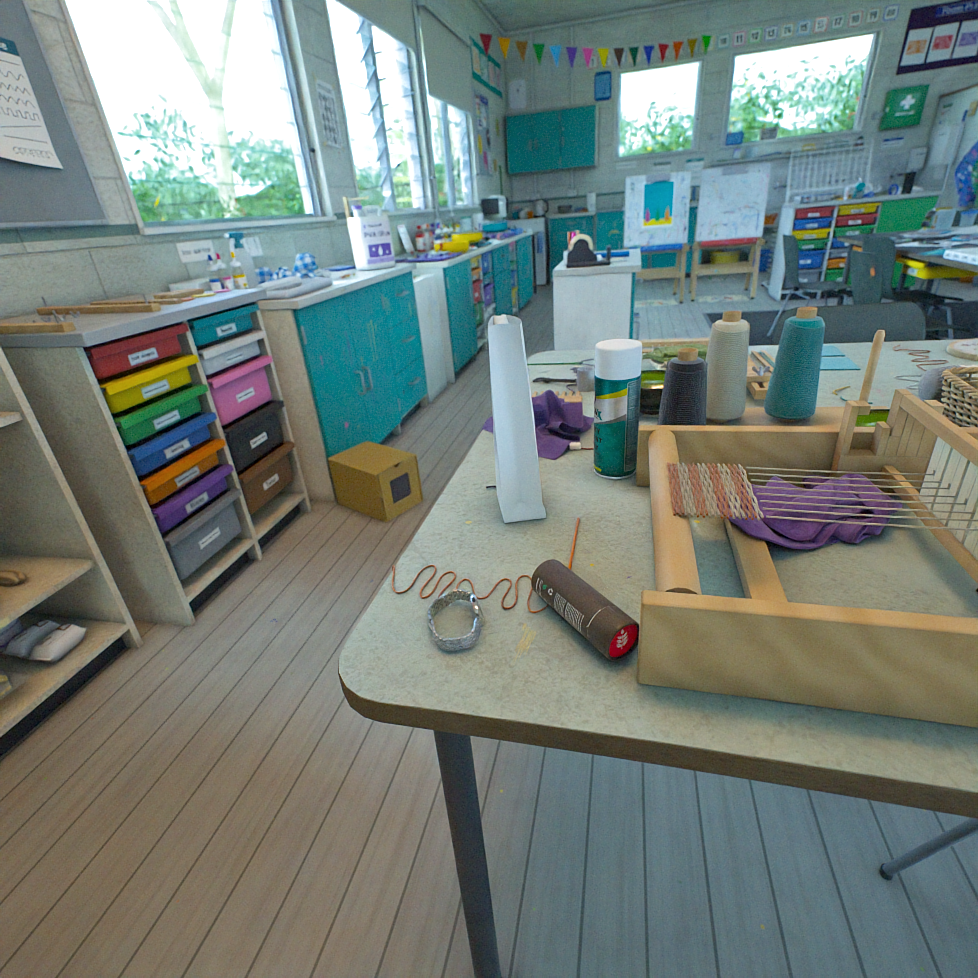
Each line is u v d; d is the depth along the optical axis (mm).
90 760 1252
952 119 6099
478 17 5915
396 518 2120
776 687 425
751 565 549
